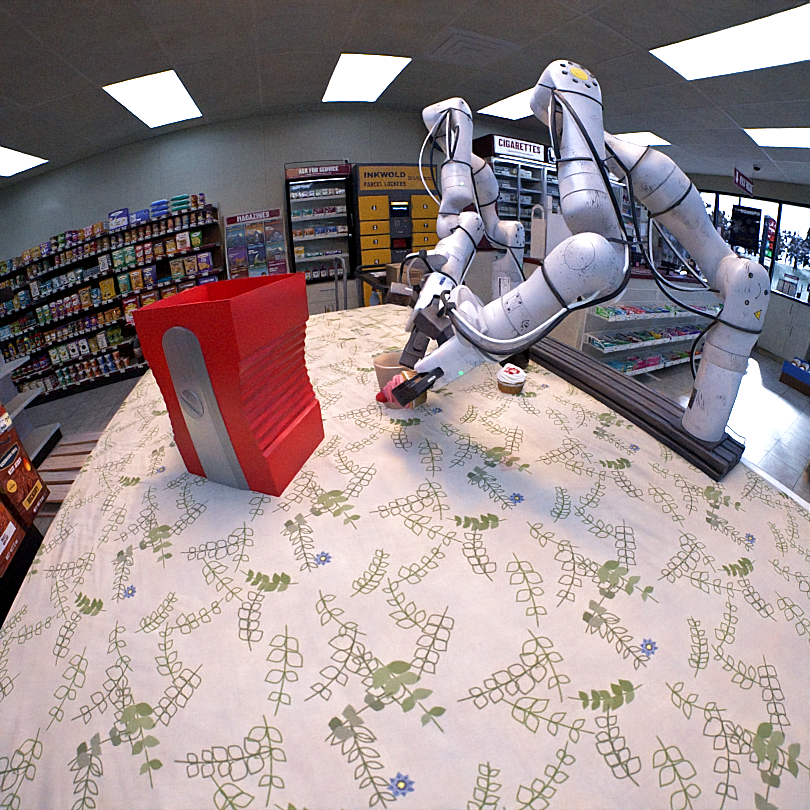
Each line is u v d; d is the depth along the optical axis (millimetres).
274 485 495
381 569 398
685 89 1583
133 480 520
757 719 155
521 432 649
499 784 175
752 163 2539
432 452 605
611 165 404
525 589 362
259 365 448
